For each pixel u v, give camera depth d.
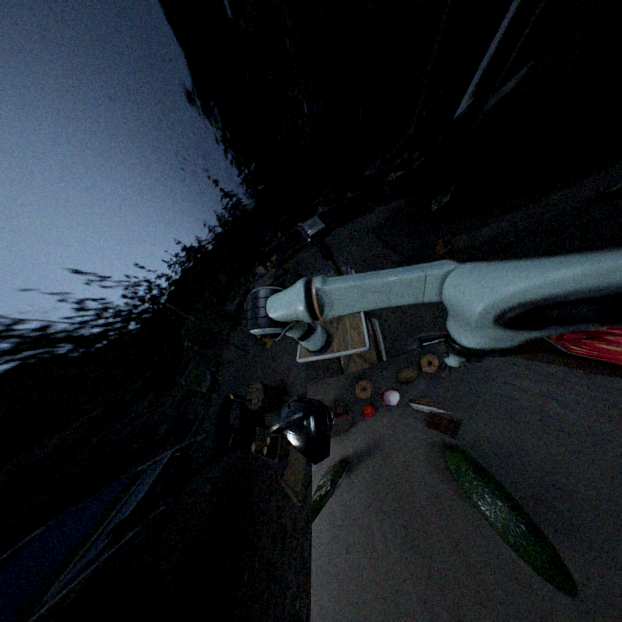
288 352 2.287
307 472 1.024
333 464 0.381
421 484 0.300
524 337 0.109
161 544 1.459
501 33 1.561
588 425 0.281
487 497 0.240
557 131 1.045
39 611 1.405
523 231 1.290
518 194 1.602
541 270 0.088
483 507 0.240
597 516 0.254
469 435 0.302
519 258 1.150
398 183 3.418
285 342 2.476
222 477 1.433
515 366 0.330
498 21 4.018
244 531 1.076
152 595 1.286
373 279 0.185
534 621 0.247
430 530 0.282
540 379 0.312
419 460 0.315
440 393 0.374
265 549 0.963
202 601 1.065
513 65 1.562
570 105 0.983
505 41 1.559
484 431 0.298
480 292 0.102
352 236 3.617
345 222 4.662
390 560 0.292
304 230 0.405
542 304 0.087
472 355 0.140
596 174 1.361
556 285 0.085
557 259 0.092
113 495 1.623
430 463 0.306
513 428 0.291
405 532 0.292
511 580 0.254
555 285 0.085
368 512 0.320
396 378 0.479
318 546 0.344
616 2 0.840
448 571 0.269
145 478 1.711
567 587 0.220
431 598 0.271
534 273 0.088
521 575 0.253
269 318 0.245
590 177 1.366
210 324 4.962
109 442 2.595
